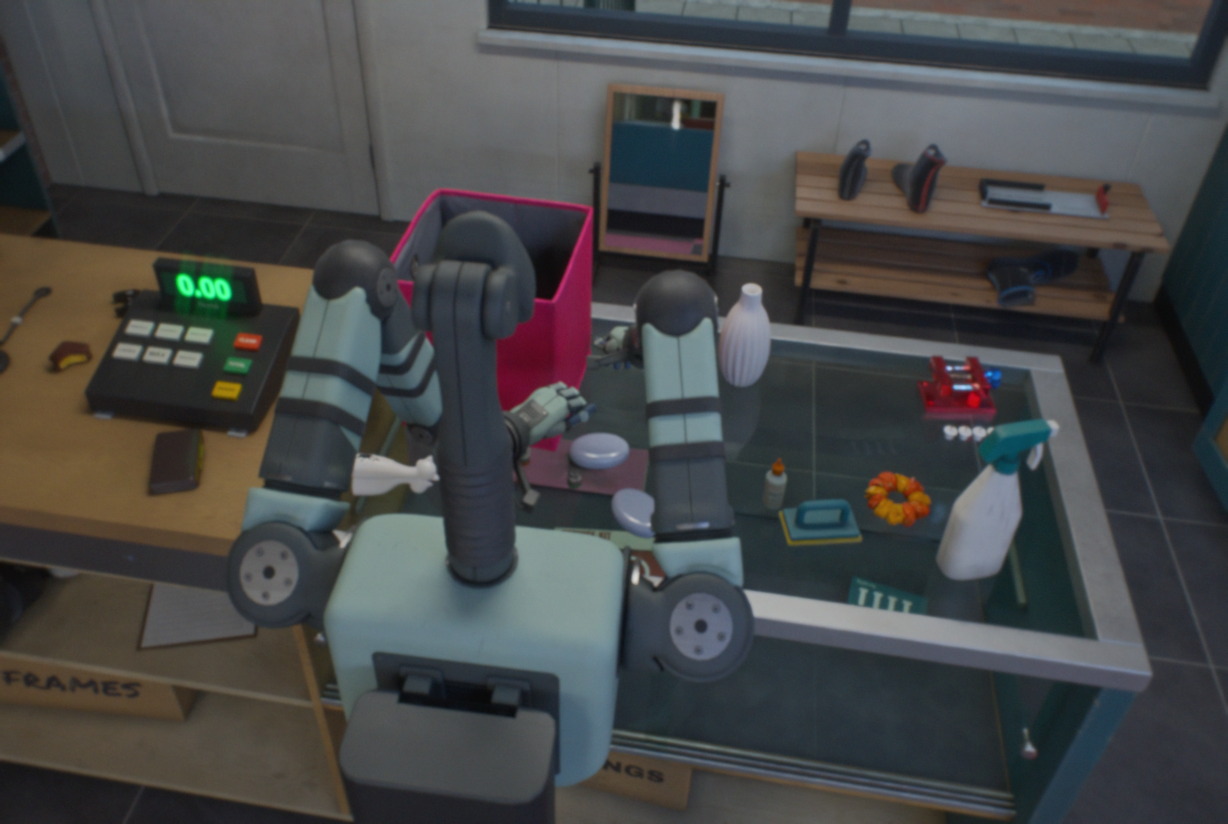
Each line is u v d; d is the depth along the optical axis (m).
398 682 0.948
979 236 3.676
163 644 1.949
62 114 3.995
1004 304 3.352
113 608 2.013
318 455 1.014
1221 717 2.445
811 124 3.521
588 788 2.148
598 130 3.664
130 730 2.227
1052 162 3.465
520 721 0.890
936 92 3.384
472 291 0.749
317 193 4.026
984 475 1.393
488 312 0.754
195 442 1.640
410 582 0.938
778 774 1.742
